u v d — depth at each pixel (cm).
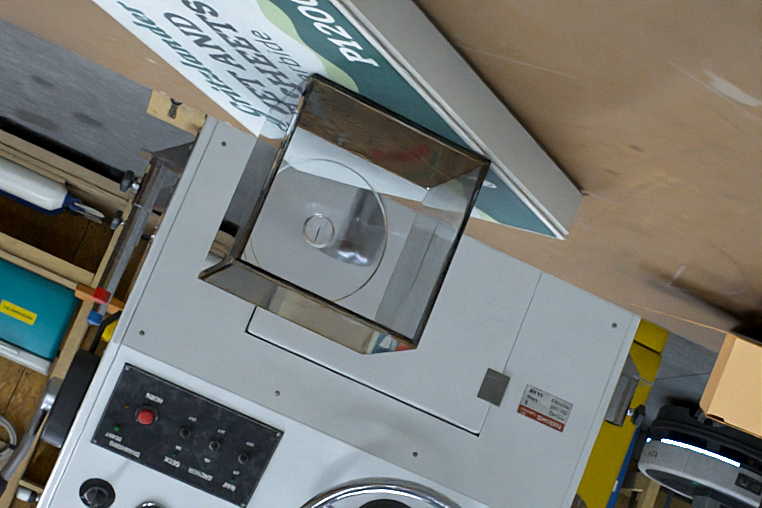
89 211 569.8
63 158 559.3
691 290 75.1
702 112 52.8
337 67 56.3
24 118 547.3
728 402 70.3
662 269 73.6
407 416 250.9
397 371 249.9
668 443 533.9
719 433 524.7
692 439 536.6
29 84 491.7
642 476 600.4
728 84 49.7
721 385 70.2
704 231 65.3
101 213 565.8
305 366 248.6
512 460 253.5
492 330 253.7
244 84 63.5
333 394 249.0
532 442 254.4
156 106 371.3
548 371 256.3
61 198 561.8
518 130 61.0
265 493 252.8
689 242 67.7
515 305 254.9
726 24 45.6
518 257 83.0
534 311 256.9
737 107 51.2
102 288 249.9
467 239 254.6
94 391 246.8
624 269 76.4
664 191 62.5
